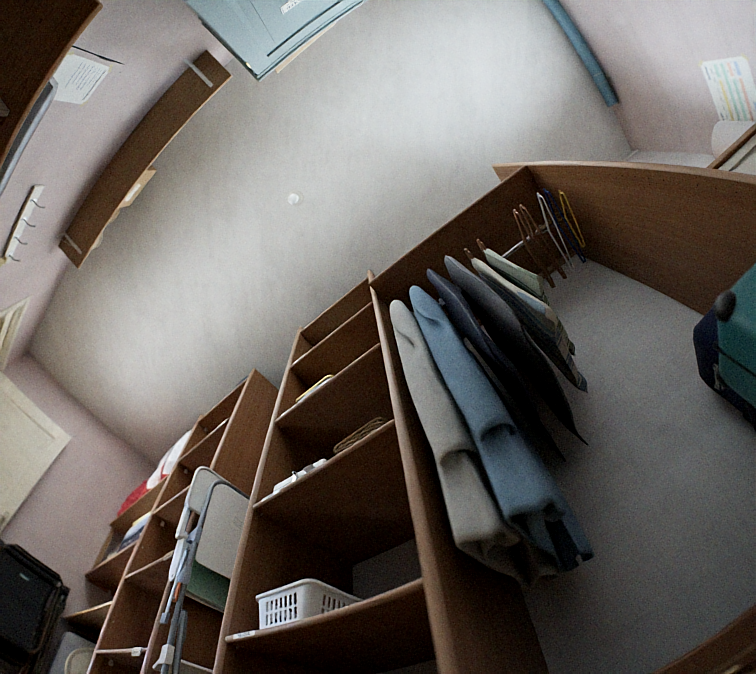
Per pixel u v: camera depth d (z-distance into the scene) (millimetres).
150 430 2895
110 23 734
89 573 1784
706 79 972
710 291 780
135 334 2452
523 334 728
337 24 1605
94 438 2661
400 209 2181
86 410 2742
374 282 1716
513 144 1998
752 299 339
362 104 1861
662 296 1078
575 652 543
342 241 2257
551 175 1330
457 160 2045
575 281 1526
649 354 979
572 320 1370
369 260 2327
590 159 2033
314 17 1082
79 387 2644
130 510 2175
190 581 1006
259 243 2224
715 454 618
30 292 1813
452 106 1882
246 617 715
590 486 846
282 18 930
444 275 1718
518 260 1697
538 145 1998
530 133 1961
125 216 2039
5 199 983
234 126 1861
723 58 791
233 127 1863
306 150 1973
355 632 575
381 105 1869
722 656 165
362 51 1700
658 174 722
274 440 1329
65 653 1080
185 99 1492
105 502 2390
